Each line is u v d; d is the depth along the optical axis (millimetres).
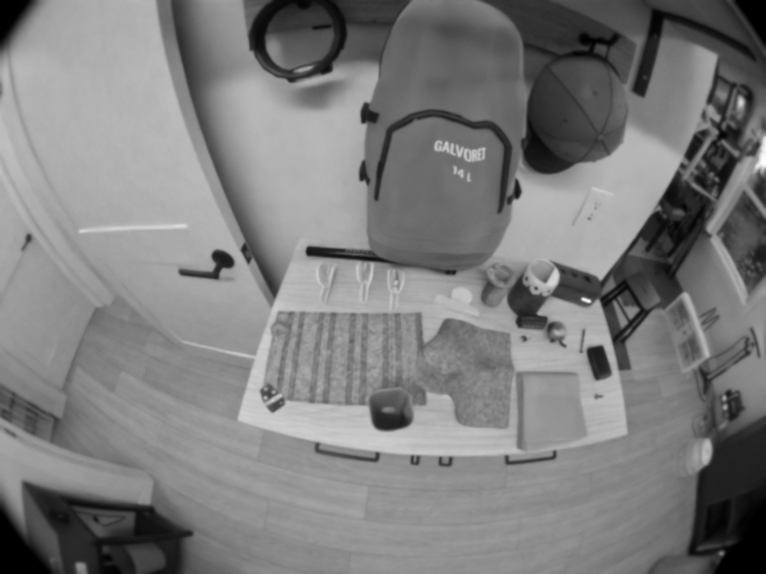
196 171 404
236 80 391
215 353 1240
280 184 591
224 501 911
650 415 1080
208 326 984
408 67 260
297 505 955
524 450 392
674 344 1360
